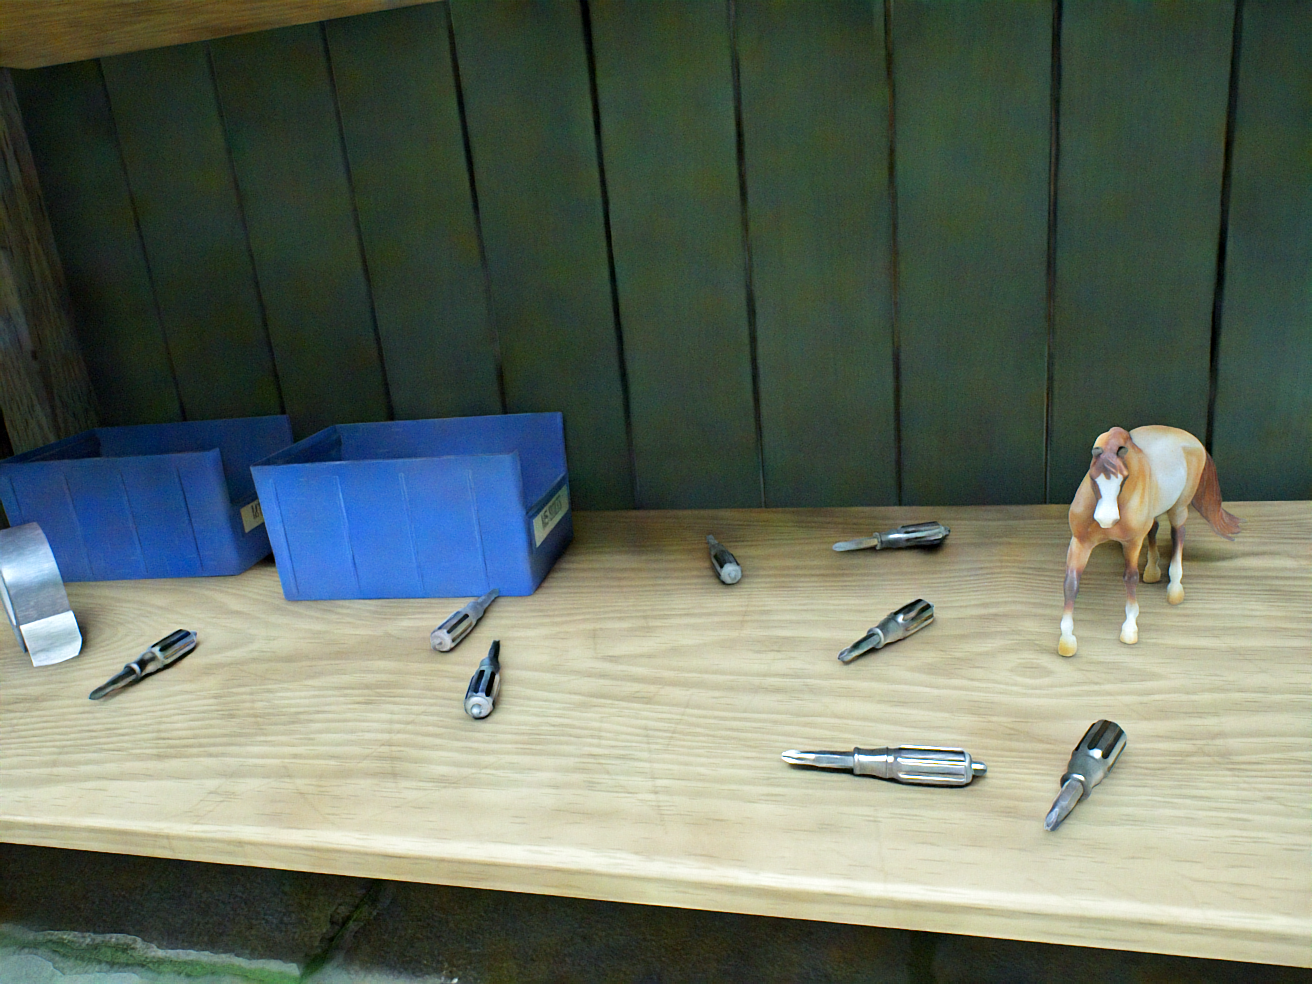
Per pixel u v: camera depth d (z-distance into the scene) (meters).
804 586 0.771
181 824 0.537
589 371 1.006
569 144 0.940
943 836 0.466
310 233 1.035
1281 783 0.479
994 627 0.671
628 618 0.745
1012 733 0.544
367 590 0.829
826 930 0.659
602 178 0.949
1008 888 0.428
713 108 0.898
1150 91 0.809
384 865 0.500
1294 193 0.807
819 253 0.914
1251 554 0.747
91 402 1.128
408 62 0.954
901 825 0.476
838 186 0.892
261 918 0.725
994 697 0.583
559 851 0.483
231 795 0.560
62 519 0.931
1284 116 0.792
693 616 0.737
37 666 0.766
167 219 1.072
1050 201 0.925
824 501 0.986
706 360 0.972
